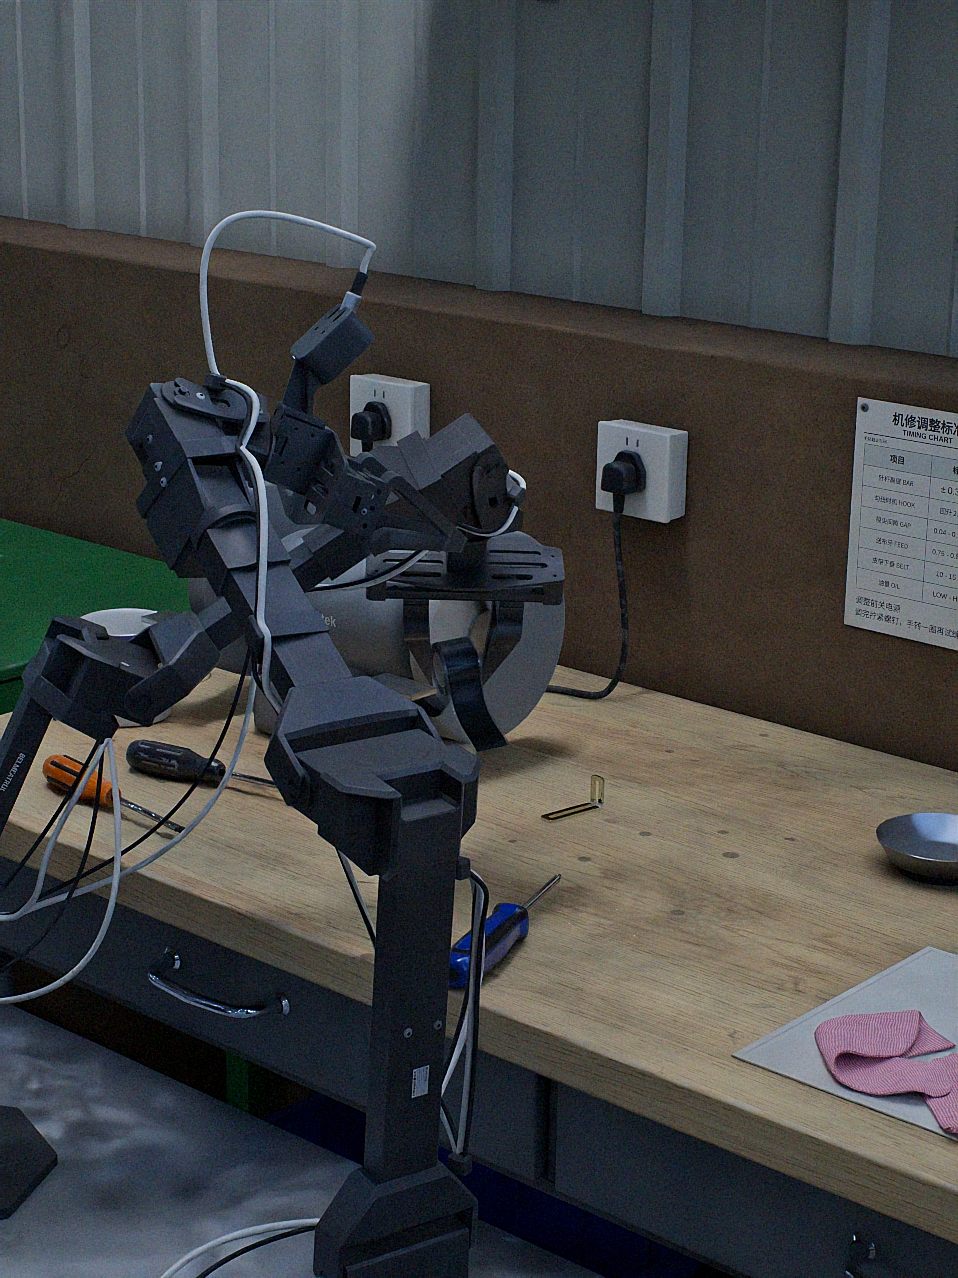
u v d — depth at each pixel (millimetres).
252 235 2901
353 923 1882
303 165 2823
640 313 2528
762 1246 1697
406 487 1637
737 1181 1700
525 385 2485
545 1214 2455
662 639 2435
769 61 2382
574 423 2453
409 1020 1468
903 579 2233
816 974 1806
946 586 2205
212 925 1931
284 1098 2964
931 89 2274
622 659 2396
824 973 1808
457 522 1826
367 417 2553
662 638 2435
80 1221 1821
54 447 3001
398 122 2714
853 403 2232
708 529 2370
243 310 2733
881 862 2019
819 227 2384
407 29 2678
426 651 1930
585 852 2029
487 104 2607
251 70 2847
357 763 1451
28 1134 1928
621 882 1969
